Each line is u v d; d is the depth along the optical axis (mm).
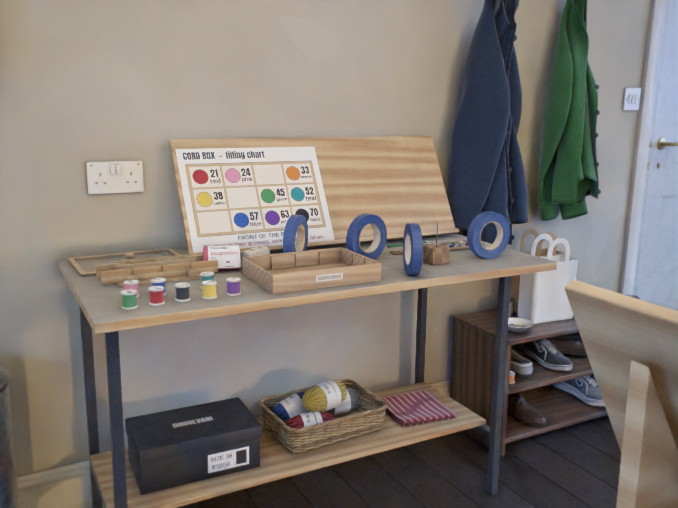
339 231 2000
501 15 2199
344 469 2235
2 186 1728
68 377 1897
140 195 1892
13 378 1830
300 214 1960
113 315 1346
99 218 1853
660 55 2762
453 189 2282
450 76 2304
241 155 1934
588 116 2437
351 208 2042
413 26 2199
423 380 2410
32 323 1825
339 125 2141
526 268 1805
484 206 2282
